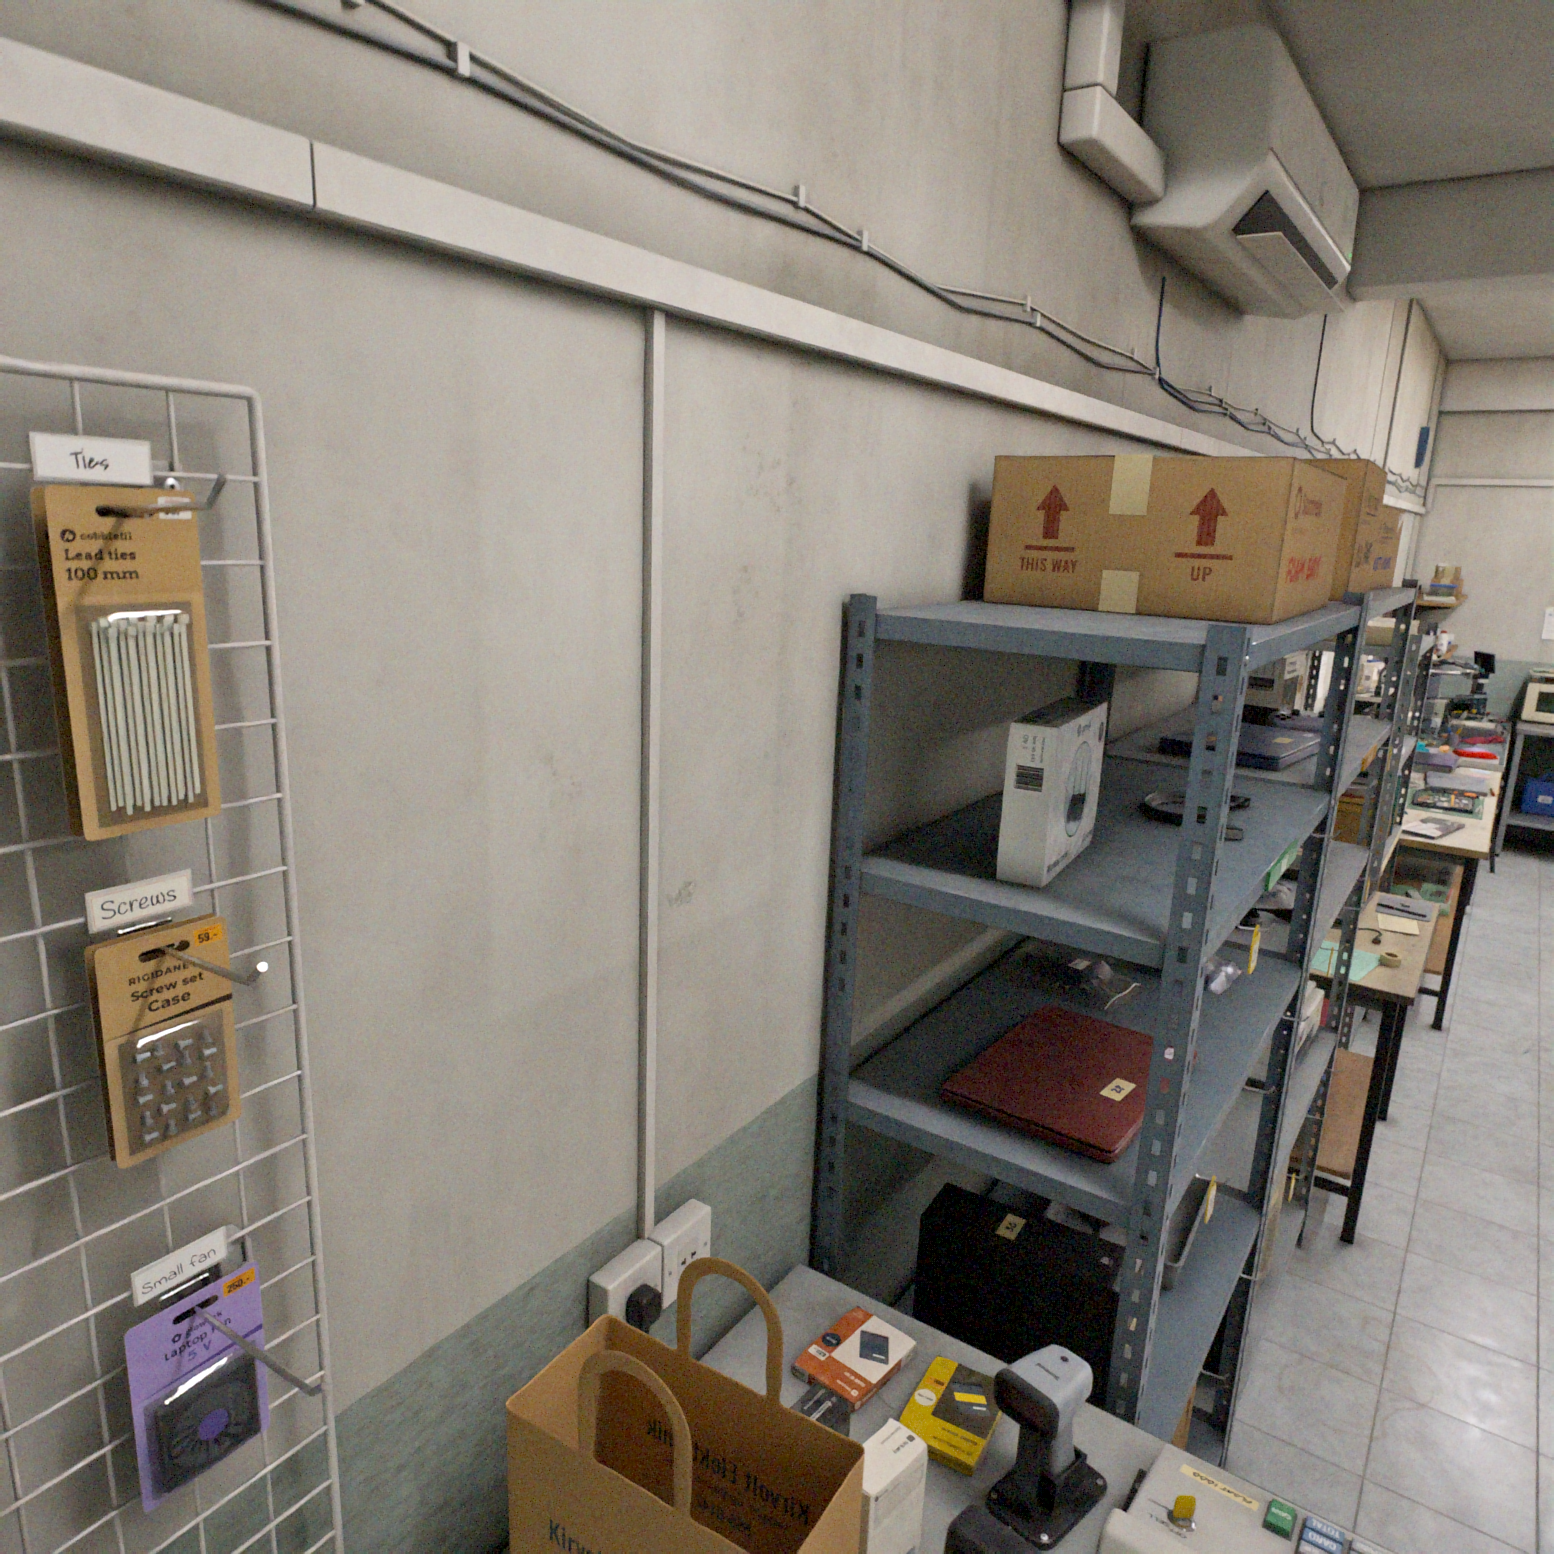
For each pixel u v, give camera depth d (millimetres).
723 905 1206
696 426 1035
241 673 706
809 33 1076
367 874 812
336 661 761
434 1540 992
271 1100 776
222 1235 722
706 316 990
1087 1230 1981
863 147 1186
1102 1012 1729
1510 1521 2163
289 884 723
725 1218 1322
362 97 708
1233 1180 2159
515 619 889
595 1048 1065
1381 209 3545
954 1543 761
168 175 612
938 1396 1242
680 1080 1194
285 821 712
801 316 1107
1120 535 1409
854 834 1354
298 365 703
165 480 615
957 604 1473
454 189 751
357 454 748
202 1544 756
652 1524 844
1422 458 6204
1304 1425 2377
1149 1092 1194
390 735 808
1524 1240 3040
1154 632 1181
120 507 572
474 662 862
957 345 1440
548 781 951
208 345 655
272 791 737
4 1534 672
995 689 1740
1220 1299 1822
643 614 1015
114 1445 687
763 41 1022
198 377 653
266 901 747
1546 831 7054
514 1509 935
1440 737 6308
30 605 600
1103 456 1405
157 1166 685
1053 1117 1370
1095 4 1525
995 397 1522
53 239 580
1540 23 2383
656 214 945
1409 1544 2105
